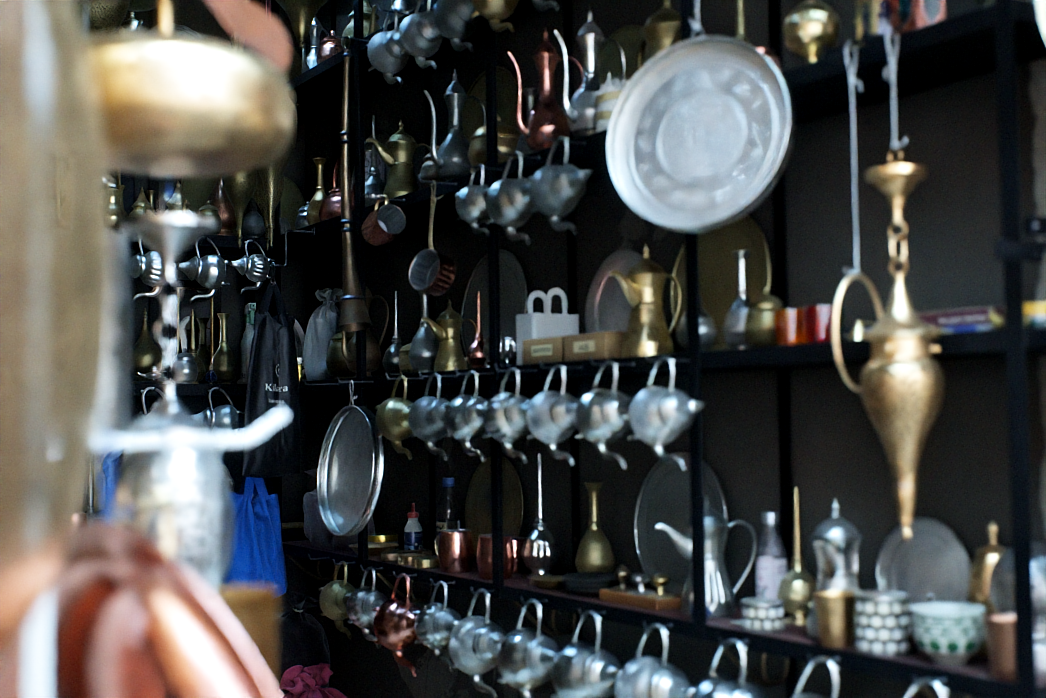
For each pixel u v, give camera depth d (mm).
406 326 3824
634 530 2851
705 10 2719
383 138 3959
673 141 2247
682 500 2744
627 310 2909
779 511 2514
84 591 1069
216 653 1015
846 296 2377
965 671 1914
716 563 2484
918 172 1881
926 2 2029
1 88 708
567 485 3117
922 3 2027
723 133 2200
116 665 1023
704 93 2230
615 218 2972
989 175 2120
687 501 2730
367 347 3671
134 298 3877
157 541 1585
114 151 1421
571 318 3002
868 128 2339
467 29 2999
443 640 3070
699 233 2715
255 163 1517
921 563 2216
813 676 2433
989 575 1958
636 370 2535
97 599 1056
